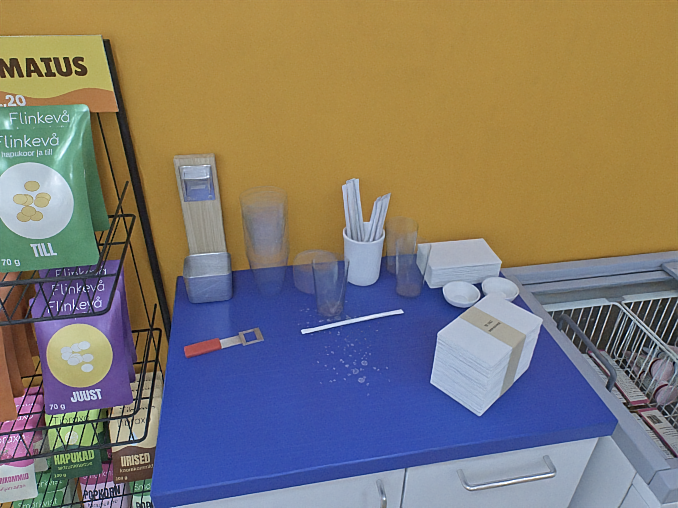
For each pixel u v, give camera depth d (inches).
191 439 32.56
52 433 47.95
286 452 31.85
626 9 41.70
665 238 56.37
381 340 40.32
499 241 52.30
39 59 34.51
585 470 41.17
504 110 44.50
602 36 42.55
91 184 37.70
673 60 44.94
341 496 34.46
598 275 53.47
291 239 47.57
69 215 34.01
